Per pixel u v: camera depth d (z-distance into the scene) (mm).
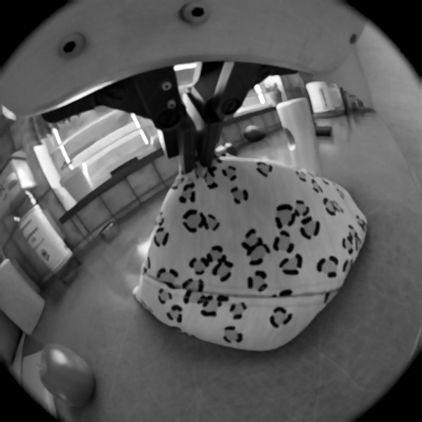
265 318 62
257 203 90
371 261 63
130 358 77
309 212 80
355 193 119
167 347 82
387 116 483
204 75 50
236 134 594
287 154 297
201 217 95
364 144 189
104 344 91
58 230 318
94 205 387
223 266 91
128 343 90
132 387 53
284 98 752
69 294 185
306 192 85
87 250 334
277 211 86
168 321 82
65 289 207
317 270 65
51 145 334
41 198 279
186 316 78
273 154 332
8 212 165
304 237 77
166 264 94
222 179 95
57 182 347
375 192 101
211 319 73
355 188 124
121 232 319
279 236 84
